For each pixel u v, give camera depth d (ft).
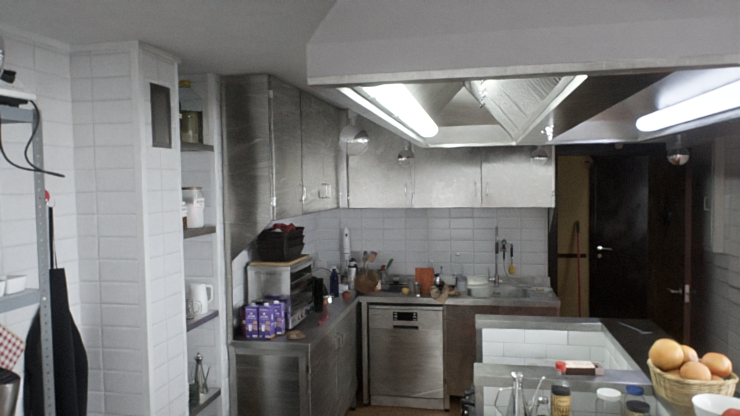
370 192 15.339
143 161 7.987
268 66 9.730
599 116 9.649
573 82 3.789
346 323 13.349
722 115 6.311
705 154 12.896
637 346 7.327
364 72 3.404
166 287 8.570
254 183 10.383
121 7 6.371
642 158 20.264
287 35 7.699
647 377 6.206
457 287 14.941
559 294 20.587
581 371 6.274
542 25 3.193
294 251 11.733
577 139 9.816
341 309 13.040
